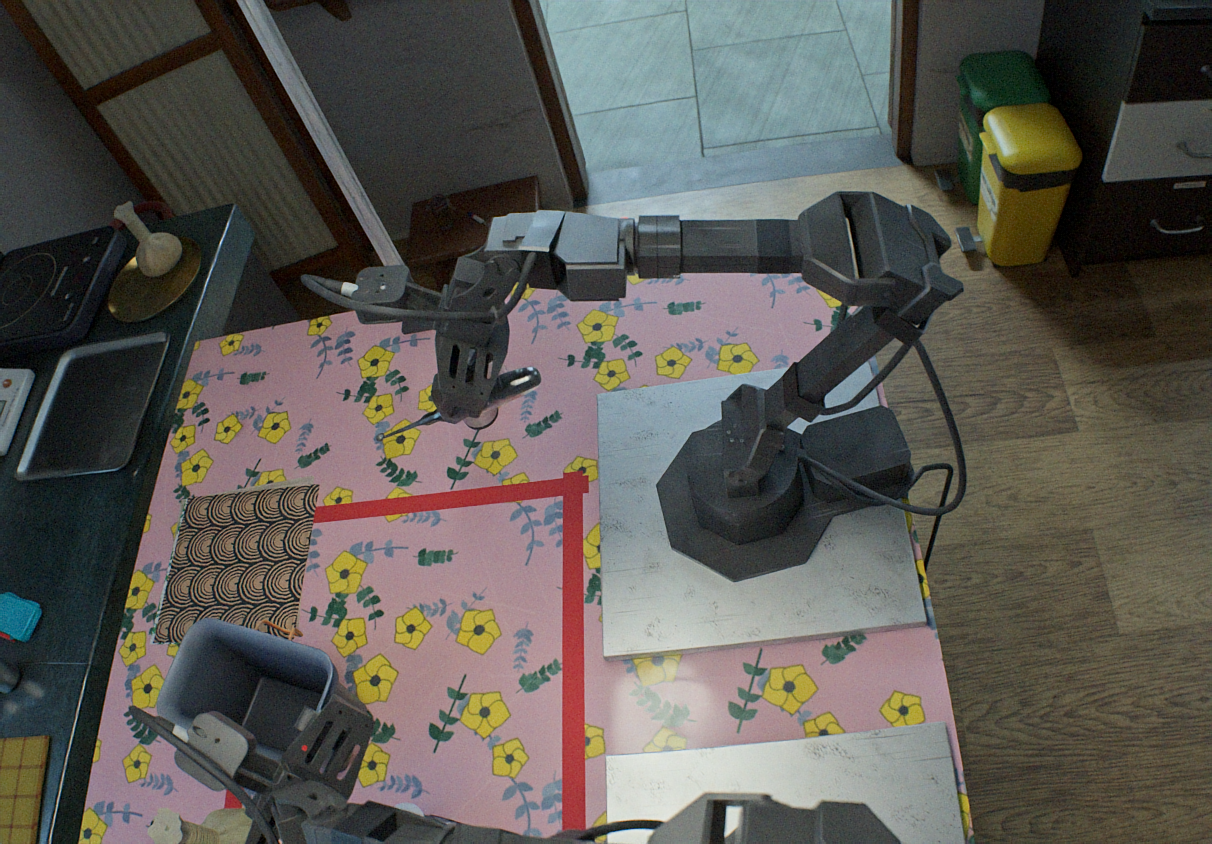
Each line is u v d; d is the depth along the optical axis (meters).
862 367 1.095
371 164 2.537
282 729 1.007
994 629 1.732
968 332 2.138
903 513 0.977
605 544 1.039
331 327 1.365
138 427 1.416
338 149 1.060
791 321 1.178
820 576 0.959
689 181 2.642
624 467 1.091
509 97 2.338
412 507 1.146
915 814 0.801
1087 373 1.999
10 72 1.883
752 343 1.172
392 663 1.030
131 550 1.335
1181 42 1.518
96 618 1.243
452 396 0.730
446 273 2.609
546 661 0.992
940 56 2.174
